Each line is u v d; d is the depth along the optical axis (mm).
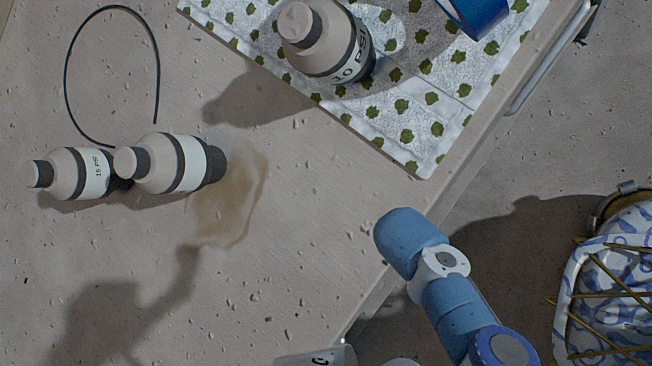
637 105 1034
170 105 460
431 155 345
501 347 111
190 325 460
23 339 586
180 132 456
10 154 583
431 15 340
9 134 582
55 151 416
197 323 456
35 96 556
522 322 1158
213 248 443
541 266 1135
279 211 409
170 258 468
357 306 380
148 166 349
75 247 533
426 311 133
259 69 413
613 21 1048
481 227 1194
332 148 384
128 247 494
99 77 504
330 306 391
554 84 1107
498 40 321
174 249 465
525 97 447
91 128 513
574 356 864
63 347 550
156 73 467
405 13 349
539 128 1125
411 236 143
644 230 820
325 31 281
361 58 313
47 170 400
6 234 593
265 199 415
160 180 357
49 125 546
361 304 381
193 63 446
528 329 1153
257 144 417
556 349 881
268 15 401
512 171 1156
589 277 865
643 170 1034
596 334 836
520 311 1160
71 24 522
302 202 399
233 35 418
